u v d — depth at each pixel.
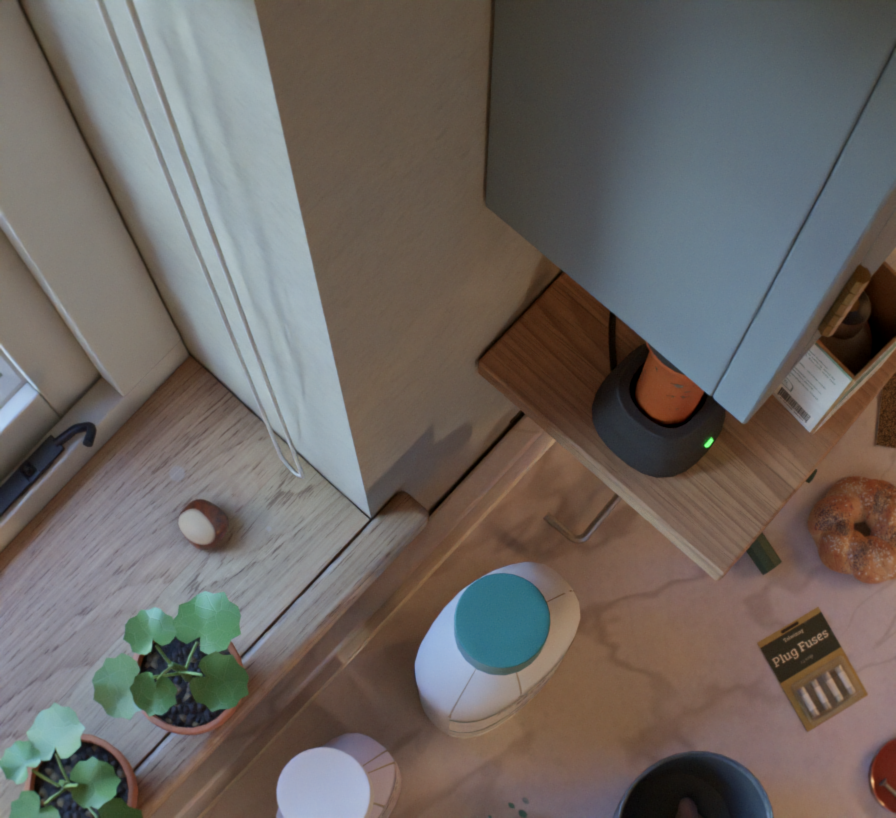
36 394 0.997
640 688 1.257
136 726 1.026
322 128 0.527
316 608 1.048
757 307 0.602
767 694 1.255
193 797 1.162
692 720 1.250
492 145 0.675
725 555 0.942
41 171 0.749
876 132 0.440
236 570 1.055
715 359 0.677
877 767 1.236
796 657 1.262
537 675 1.041
